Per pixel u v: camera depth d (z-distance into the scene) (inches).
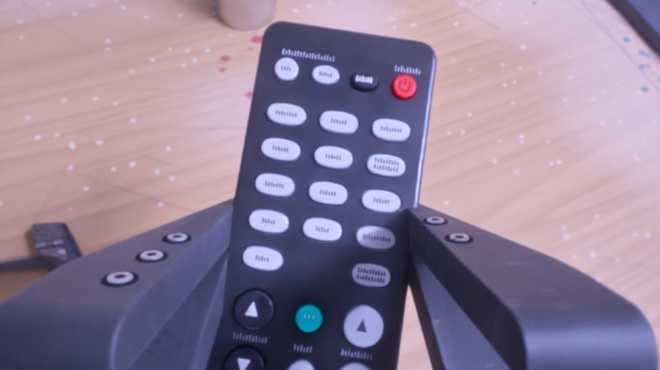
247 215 5.10
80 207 10.97
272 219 5.04
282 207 5.11
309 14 14.49
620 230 12.46
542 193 12.67
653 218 12.75
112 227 10.86
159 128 12.13
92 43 13.03
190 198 11.40
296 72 5.25
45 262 9.42
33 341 2.75
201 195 11.46
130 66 12.85
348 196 5.13
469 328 4.44
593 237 12.27
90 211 10.96
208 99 12.69
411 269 5.08
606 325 2.81
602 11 16.19
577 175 13.07
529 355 2.74
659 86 14.95
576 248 12.07
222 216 4.78
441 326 4.45
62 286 3.13
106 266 3.47
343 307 4.99
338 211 5.11
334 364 4.92
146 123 12.15
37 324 2.79
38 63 12.54
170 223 4.49
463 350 4.28
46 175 11.21
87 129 11.87
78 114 12.02
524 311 2.89
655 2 15.99
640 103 14.53
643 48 15.63
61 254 9.85
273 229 5.03
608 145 13.66
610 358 2.76
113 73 12.69
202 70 13.09
